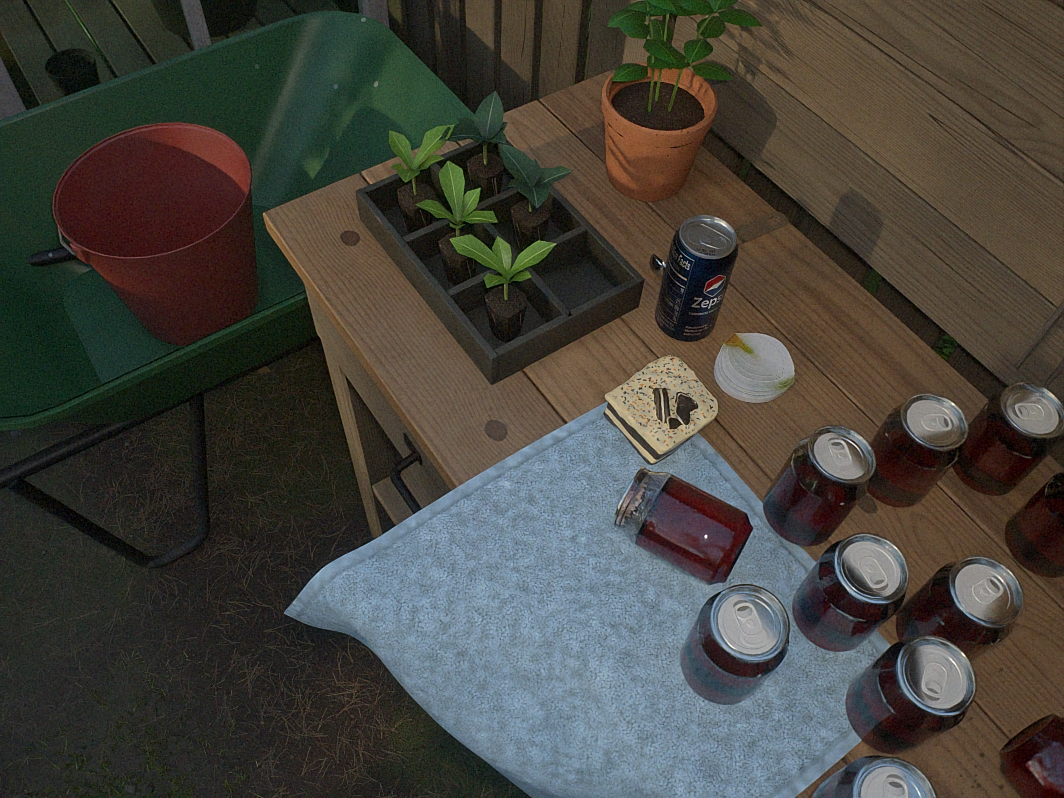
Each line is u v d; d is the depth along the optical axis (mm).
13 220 1438
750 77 950
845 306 901
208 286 1322
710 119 894
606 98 903
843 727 661
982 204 780
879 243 906
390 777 1397
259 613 1538
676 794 633
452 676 703
